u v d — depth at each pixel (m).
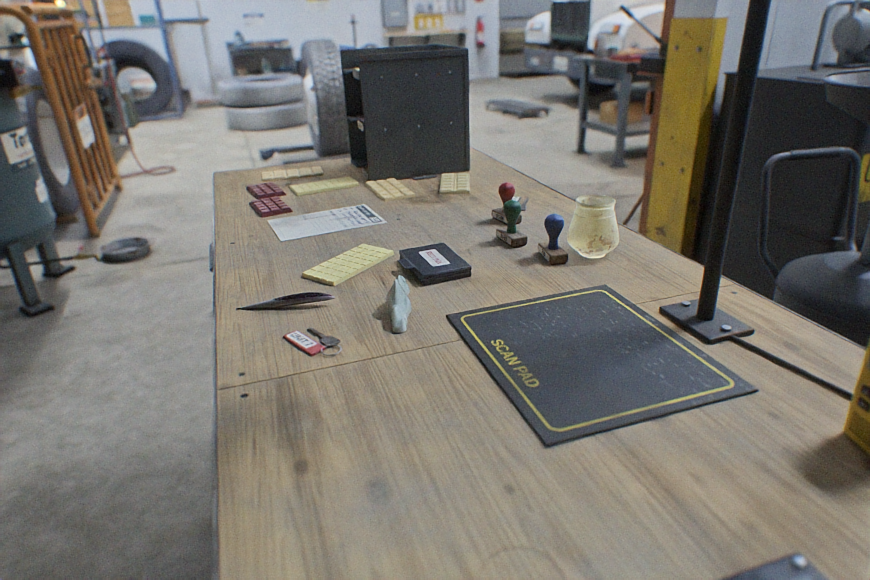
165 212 4.568
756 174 2.459
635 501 0.533
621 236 1.118
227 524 0.527
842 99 1.516
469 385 0.702
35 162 3.094
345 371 0.739
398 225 1.222
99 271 3.560
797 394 0.665
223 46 9.525
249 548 0.503
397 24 10.102
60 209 4.273
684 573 0.466
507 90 10.014
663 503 0.530
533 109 7.506
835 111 2.102
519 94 9.539
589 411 0.644
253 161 6.004
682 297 0.885
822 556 0.476
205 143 6.906
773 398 0.660
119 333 2.858
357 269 1.007
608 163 5.404
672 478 0.556
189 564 1.650
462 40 10.529
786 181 2.332
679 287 0.915
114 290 3.307
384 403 0.677
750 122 2.445
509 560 0.482
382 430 0.634
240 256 1.099
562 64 7.827
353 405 0.676
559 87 10.089
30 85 3.059
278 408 0.676
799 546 0.485
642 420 0.630
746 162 2.497
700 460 0.577
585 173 5.130
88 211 4.036
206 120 8.360
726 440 0.601
